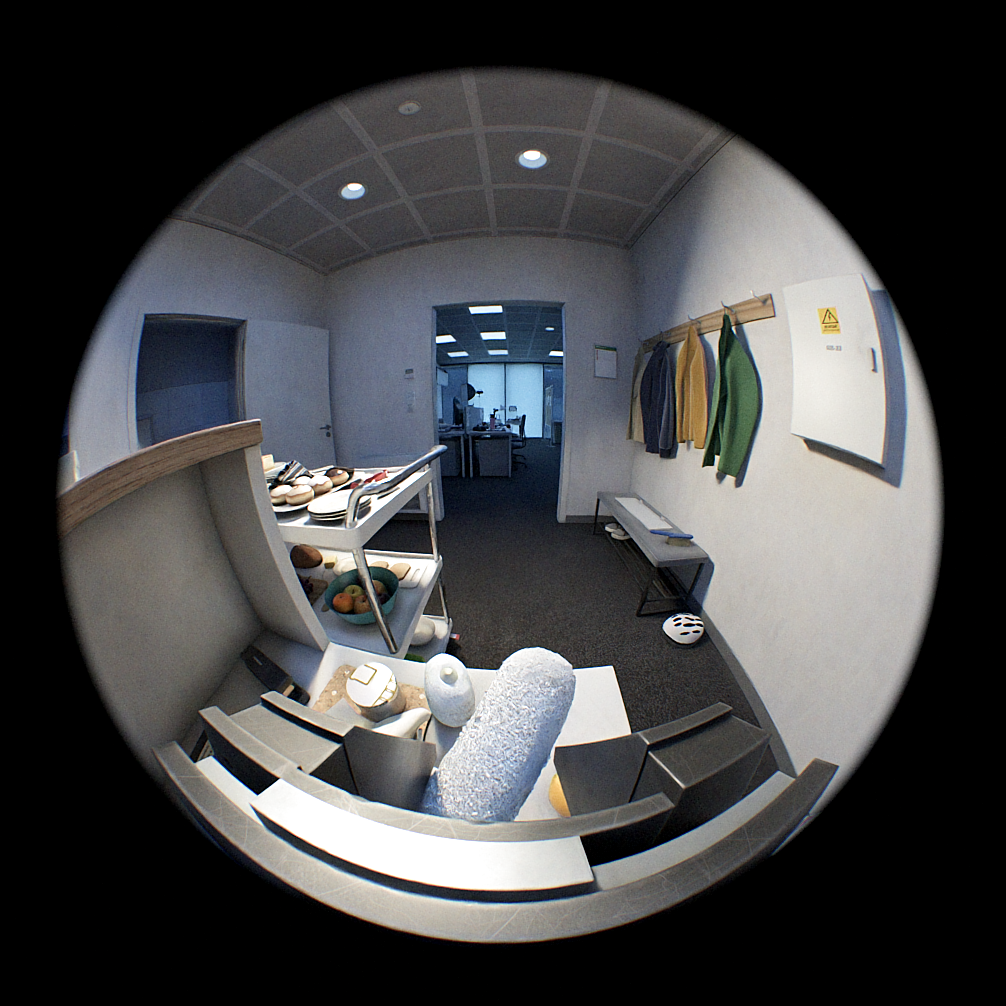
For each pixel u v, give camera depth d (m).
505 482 3.803
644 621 1.207
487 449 3.940
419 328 1.858
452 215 1.107
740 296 0.561
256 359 1.136
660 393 1.418
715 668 0.796
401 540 2.140
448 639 1.047
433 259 1.573
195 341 1.121
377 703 0.193
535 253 1.526
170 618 0.111
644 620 1.214
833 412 0.264
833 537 0.341
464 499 3.117
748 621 0.738
